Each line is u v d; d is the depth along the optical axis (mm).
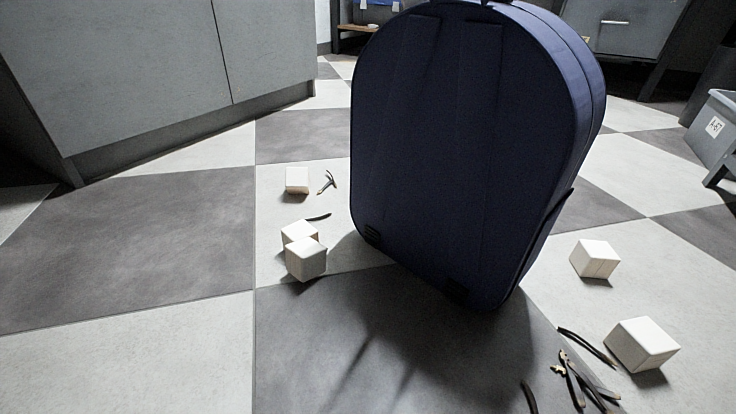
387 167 472
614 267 536
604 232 665
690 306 515
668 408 386
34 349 410
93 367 395
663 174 897
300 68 1189
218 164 832
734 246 647
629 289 539
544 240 423
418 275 539
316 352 423
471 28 313
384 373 404
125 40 683
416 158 428
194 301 482
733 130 877
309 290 507
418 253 510
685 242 650
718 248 639
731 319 498
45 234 587
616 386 404
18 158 811
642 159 974
